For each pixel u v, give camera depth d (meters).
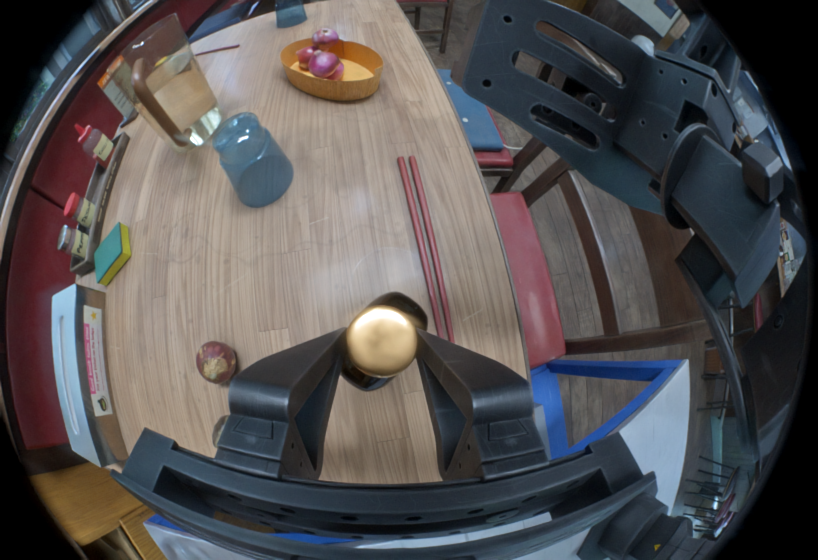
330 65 0.255
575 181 0.449
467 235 0.281
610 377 0.519
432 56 1.275
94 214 0.223
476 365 0.089
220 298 0.249
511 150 1.148
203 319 0.243
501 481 0.052
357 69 0.324
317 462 0.088
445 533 0.059
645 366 0.402
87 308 0.187
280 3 1.284
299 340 0.249
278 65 0.324
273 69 0.321
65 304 0.157
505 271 0.276
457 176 0.294
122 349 0.222
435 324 0.258
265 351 0.244
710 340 1.006
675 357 1.019
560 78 0.078
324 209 0.275
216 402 0.228
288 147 0.289
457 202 0.287
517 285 0.544
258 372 0.074
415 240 0.275
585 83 0.056
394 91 0.318
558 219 1.093
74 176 0.315
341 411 0.239
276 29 0.356
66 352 0.145
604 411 0.936
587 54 0.291
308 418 0.098
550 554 0.219
